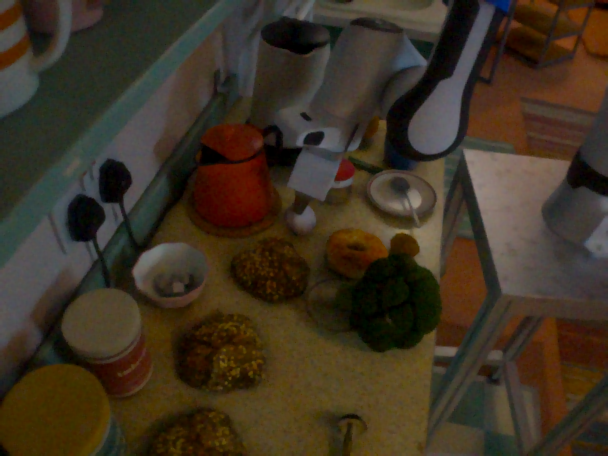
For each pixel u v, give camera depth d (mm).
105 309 556
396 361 663
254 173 773
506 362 1524
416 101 583
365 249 774
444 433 1494
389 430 593
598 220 804
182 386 621
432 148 604
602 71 3448
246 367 617
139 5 412
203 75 940
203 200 799
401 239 787
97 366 543
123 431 551
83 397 473
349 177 849
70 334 529
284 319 703
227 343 624
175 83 826
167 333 676
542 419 1535
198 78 919
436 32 1514
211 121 987
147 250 711
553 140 2706
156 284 720
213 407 604
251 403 610
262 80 879
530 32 3694
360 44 622
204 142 766
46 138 268
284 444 575
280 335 684
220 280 747
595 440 1477
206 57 934
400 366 658
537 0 4489
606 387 978
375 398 623
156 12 401
